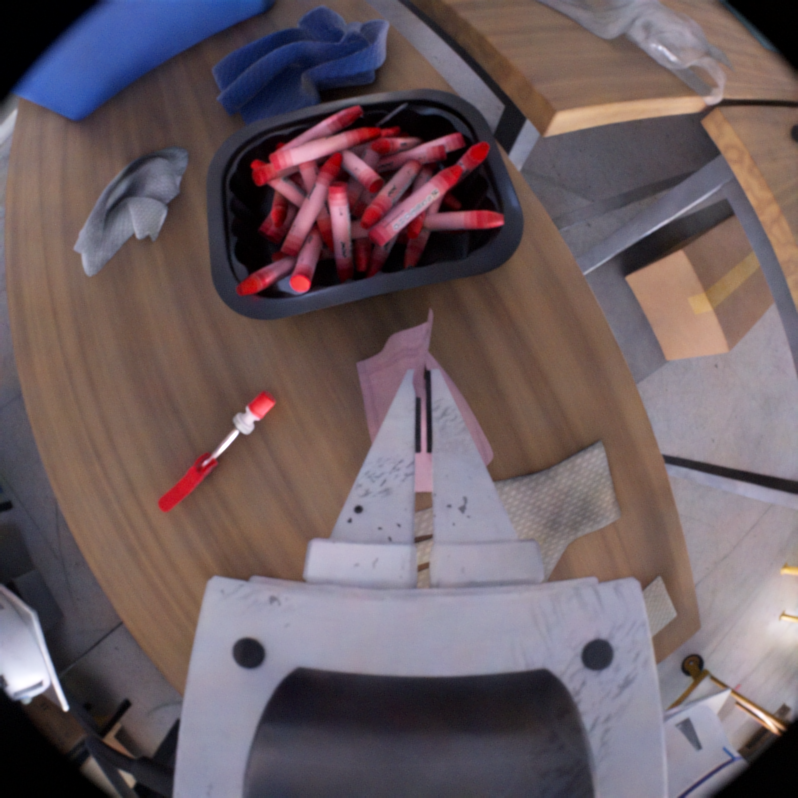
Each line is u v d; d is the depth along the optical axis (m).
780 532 1.181
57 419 0.260
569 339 0.288
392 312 0.280
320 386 0.277
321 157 0.234
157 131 0.268
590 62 0.244
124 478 0.265
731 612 1.159
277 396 0.275
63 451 0.260
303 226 0.219
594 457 0.285
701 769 0.188
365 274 0.266
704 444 1.143
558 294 0.288
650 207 0.505
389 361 0.184
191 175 0.271
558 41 0.242
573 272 0.289
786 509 1.184
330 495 0.276
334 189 0.203
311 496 0.275
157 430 0.268
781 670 1.212
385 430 0.110
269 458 0.274
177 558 0.267
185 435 0.270
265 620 0.054
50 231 0.259
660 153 1.153
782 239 0.276
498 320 0.285
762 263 0.344
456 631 0.053
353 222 0.239
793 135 0.258
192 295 0.271
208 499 0.270
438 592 0.072
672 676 1.138
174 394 0.269
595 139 1.132
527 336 0.286
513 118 0.330
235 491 0.272
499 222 0.219
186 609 0.267
